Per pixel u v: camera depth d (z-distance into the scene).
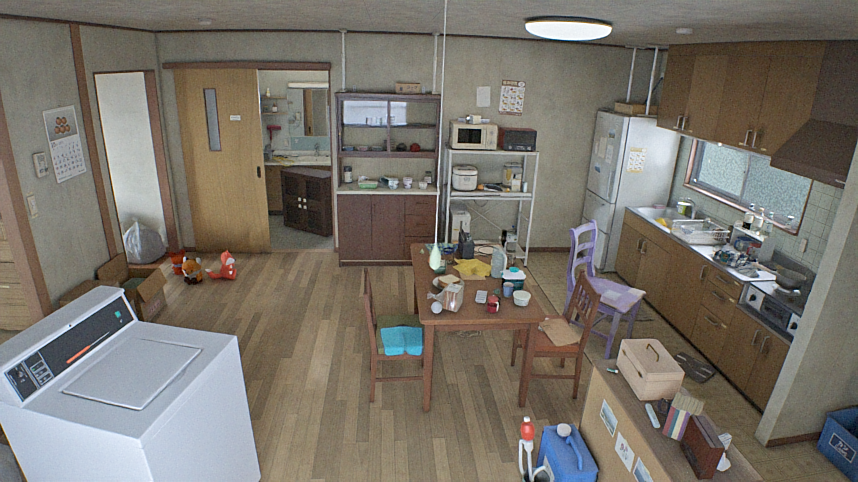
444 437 2.664
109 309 1.912
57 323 1.688
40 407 1.461
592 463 2.106
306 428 2.678
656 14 2.289
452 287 2.709
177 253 4.508
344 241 4.753
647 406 1.887
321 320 3.850
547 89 4.822
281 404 2.862
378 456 2.504
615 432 1.980
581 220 5.394
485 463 2.482
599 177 4.886
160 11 2.752
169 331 1.980
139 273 3.865
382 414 2.825
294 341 3.538
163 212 4.796
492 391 3.069
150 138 4.628
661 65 4.810
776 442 2.551
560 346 2.852
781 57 2.800
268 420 2.720
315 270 4.778
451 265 3.314
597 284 3.628
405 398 2.975
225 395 1.910
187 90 4.458
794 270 3.104
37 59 2.708
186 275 4.270
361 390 3.032
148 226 4.957
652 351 2.049
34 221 2.753
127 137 4.600
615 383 2.058
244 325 3.717
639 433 1.774
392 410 2.862
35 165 2.738
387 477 2.369
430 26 3.797
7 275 3.183
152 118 4.447
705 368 3.307
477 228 5.313
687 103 3.847
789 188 3.248
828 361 2.367
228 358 1.921
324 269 4.809
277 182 6.217
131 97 4.464
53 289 2.937
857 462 2.235
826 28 2.035
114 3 2.298
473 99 4.796
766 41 2.920
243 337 3.552
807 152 2.461
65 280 3.070
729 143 3.342
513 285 2.854
